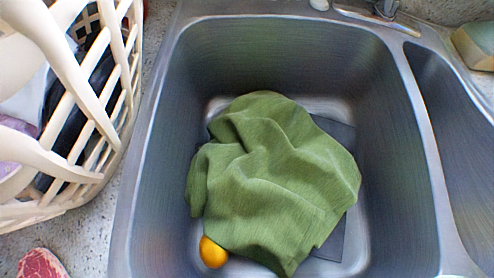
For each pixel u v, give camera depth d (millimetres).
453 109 291
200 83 434
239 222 331
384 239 301
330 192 323
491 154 231
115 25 129
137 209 218
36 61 66
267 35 362
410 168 252
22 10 56
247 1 353
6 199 81
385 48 309
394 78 293
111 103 208
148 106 266
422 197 219
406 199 256
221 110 492
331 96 469
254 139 375
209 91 470
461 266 156
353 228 369
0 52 56
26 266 171
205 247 325
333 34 344
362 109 407
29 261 172
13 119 174
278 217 319
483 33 278
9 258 184
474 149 250
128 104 205
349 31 333
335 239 307
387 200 307
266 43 375
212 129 401
